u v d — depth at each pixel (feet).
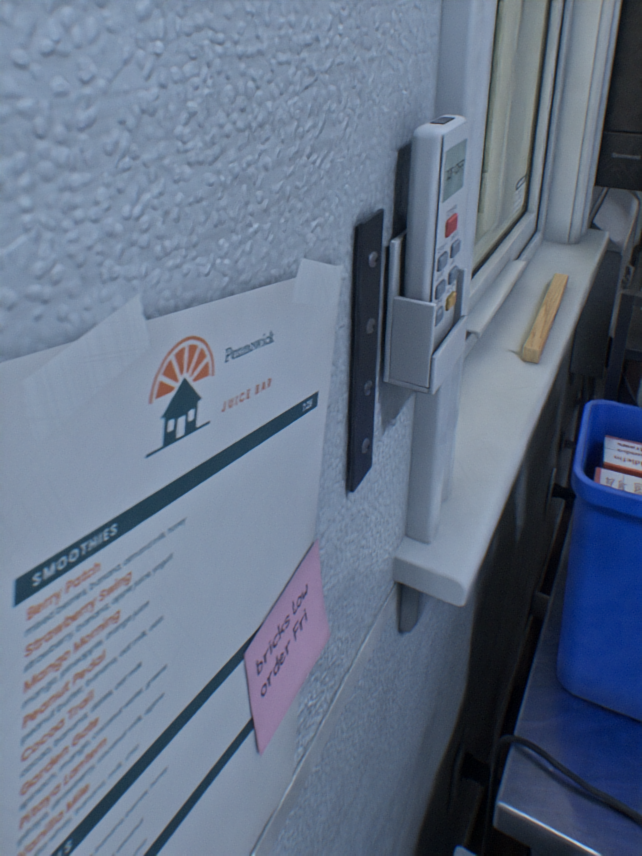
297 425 1.120
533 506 4.874
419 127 1.308
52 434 0.646
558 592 3.172
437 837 3.447
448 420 1.925
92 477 0.705
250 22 0.841
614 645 2.540
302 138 1.005
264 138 0.914
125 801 0.855
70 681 0.728
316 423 1.186
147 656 0.847
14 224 0.587
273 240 0.981
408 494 1.854
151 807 0.911
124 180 0.695
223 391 0.902
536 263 3.750
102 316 0.700
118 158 0.682
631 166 4.066
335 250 1.174
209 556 0.940
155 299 0.771
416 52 1.352
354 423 1.349
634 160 4.048
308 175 1.041
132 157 0.699
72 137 0.626
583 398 5.905
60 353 0.635
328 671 1.519
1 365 0.581
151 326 0.748
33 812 0.710
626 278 5.600
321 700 1.511
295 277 1.029
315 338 1.126
